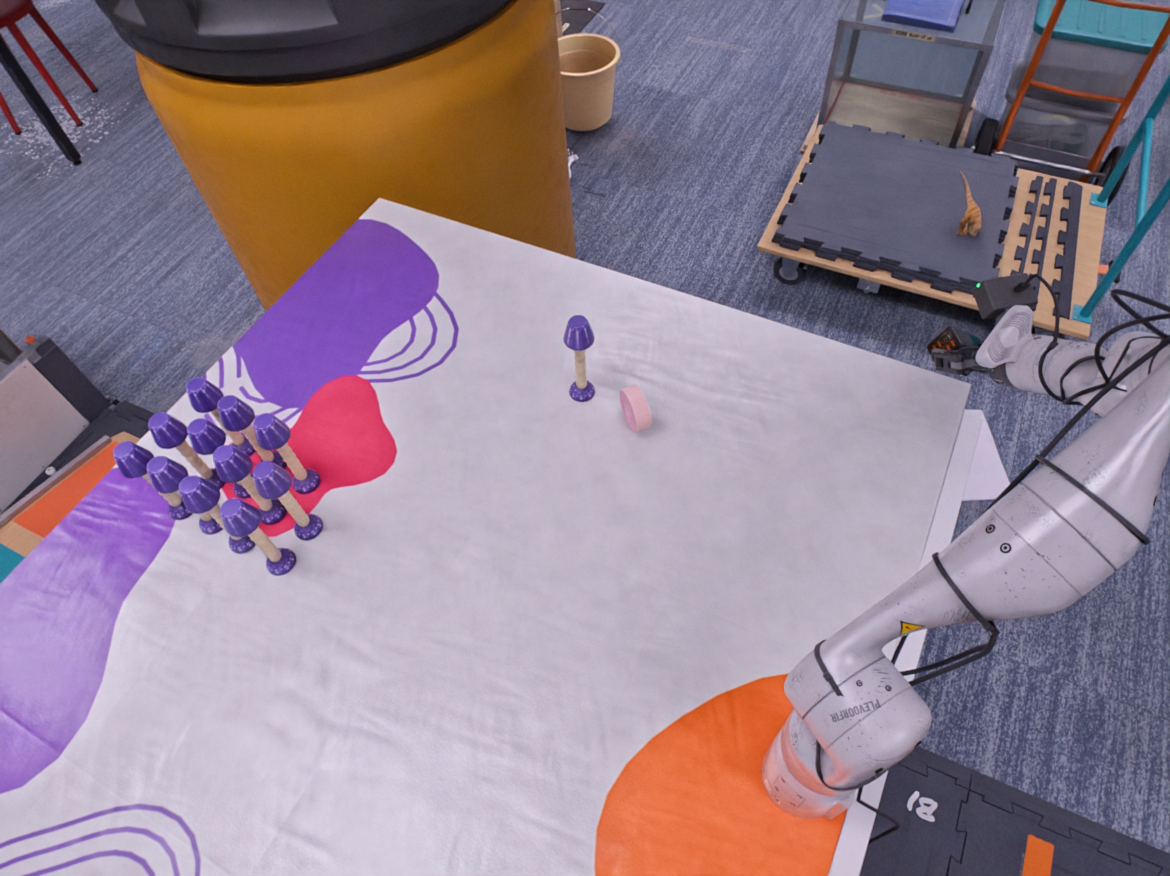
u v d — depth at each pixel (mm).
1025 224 2252
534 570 1056
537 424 1199
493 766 911
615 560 1058
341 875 852
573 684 963
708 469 1135
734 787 884
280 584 1064
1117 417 567
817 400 1197
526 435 1188
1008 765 1574
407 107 1488
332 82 1417
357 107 1461
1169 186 1696
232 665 1000
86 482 2037
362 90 1442
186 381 2310
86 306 2527
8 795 919
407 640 1008
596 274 1386
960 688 1669
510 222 1842
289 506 1044
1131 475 544
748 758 901
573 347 1109
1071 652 1700
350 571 1070
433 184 1631
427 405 1233
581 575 1048
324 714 957
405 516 1116
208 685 986
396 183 1595
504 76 1581
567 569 1054
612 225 2613
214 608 1048
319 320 1357
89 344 2424
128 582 1078
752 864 837
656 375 1243
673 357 1263
